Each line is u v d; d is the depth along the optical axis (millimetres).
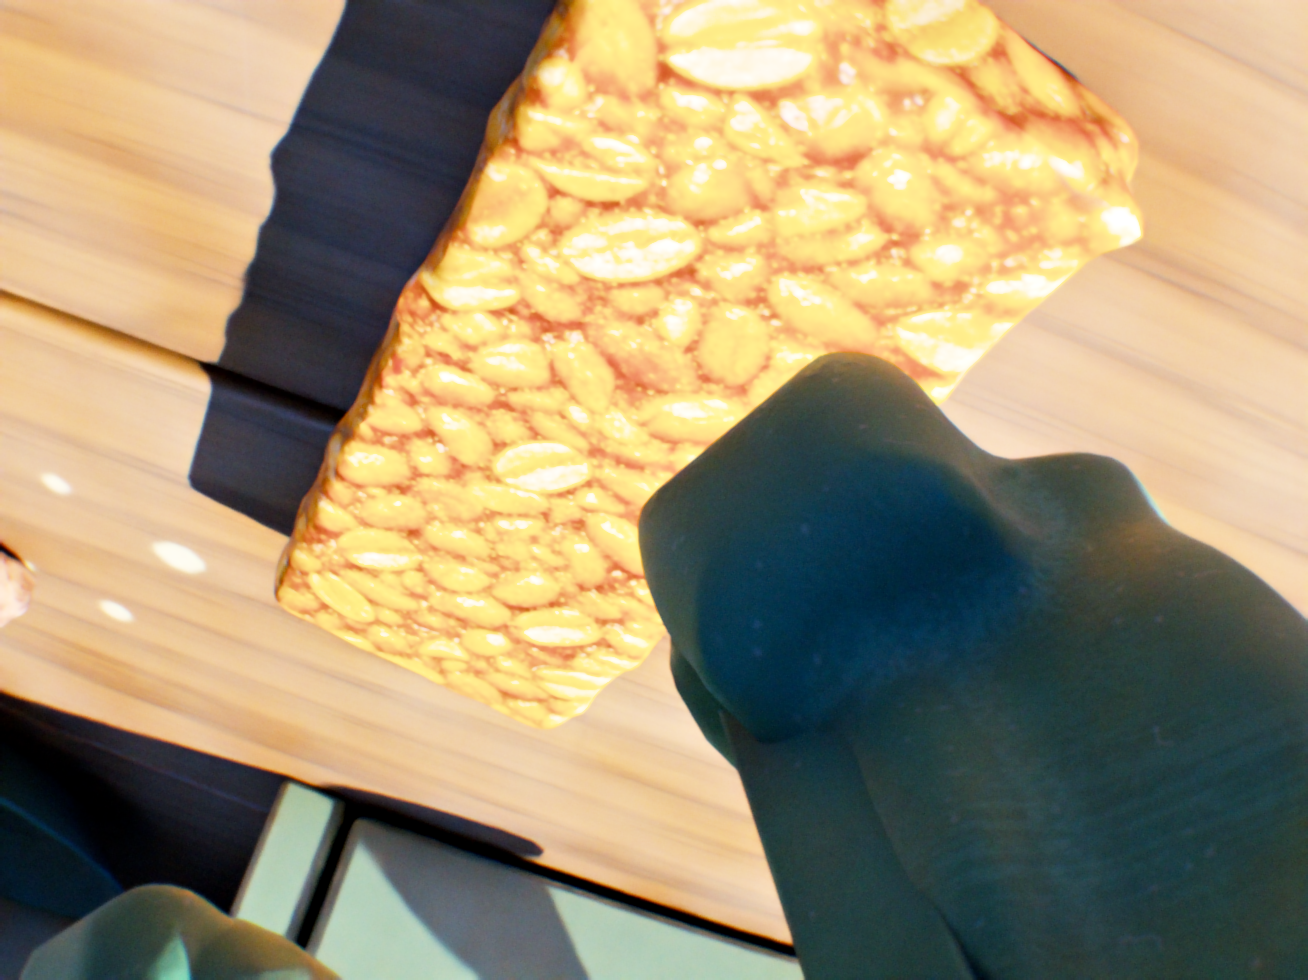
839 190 102
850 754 55
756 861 249
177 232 149
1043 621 54
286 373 165
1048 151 95
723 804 232
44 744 310
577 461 138
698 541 60
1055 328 127
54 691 278
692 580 59
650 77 98
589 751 228
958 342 111
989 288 106
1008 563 56
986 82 96
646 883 272
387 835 273
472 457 142
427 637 177
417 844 273
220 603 221
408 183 134
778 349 117
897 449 57
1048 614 54
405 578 166
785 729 58
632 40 96
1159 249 116
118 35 127
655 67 97
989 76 96
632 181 107
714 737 66
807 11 92
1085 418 136
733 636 57
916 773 50
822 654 57
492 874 273
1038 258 102
